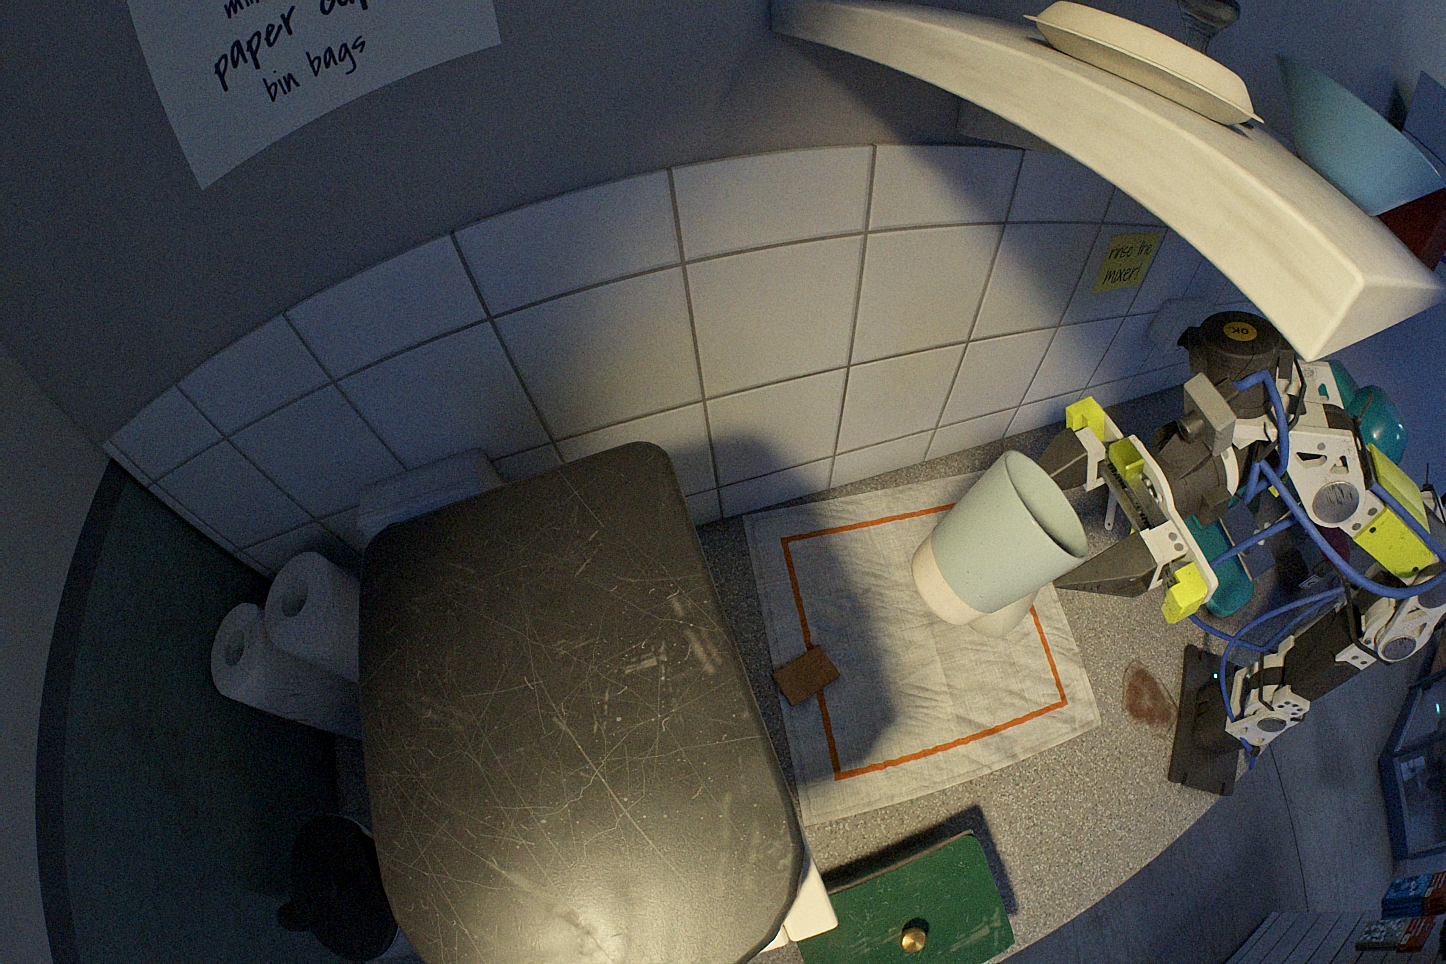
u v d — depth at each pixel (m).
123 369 0.193
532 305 0.314
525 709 0.188
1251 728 0.302
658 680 0.193
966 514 0.264
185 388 0.235
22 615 0.102
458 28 0.160
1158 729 0.411
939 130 0.278
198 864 0.199
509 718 0.185
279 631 0.324
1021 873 0.361
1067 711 0.446
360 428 0.342
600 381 0.389
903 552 0.571
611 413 0.421
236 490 0.331
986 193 0.321
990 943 0.276
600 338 0.355
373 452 0.366
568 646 0.202
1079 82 0.071
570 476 0.251
